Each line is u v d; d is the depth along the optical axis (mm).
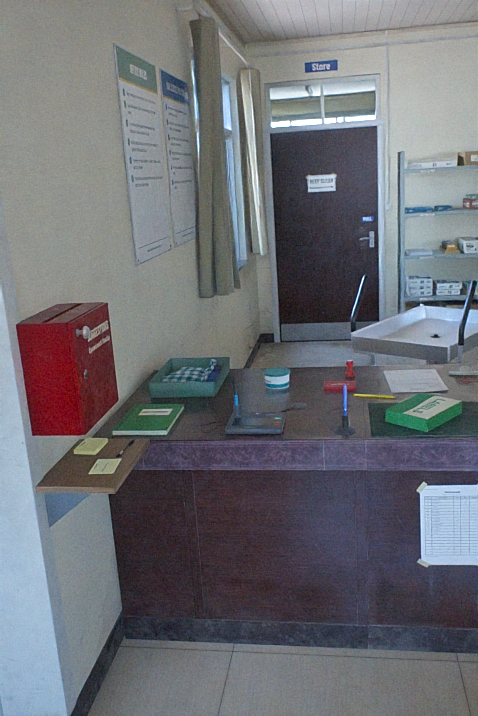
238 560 2482
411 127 6353
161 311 3320
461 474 2274
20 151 1907
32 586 2007
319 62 6314
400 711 2203
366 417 2357
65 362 1852
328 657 2468
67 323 1827
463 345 3637
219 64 4017
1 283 1774
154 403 2652
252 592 2509
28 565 1990
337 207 6641
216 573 2510
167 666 2476
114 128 2697
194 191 4071
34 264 1977
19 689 2117
